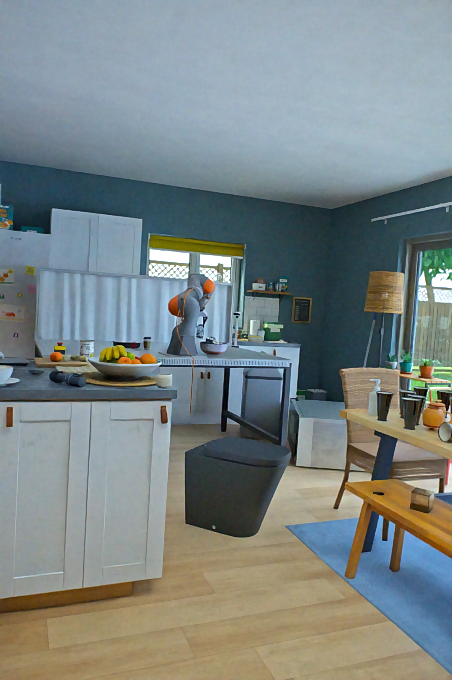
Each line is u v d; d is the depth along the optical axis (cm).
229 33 253.5
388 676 187.2
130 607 219.4
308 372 670.8
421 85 296.7
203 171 517.7
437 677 188.3
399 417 284.9
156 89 325.6
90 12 242.6
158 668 183.9
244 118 365.9
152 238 589.9
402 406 281.2
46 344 420.8
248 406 512.7
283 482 391.1
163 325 510.5
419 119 347.4
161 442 221.2
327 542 292.3
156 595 229.6
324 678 184.1
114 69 301.1
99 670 181.0
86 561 213.8
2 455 199.0
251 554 273.4
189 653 192.8
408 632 213.3
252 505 286.2
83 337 483.8
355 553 250.8
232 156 459.9
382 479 279.2
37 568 207.9
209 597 230.6
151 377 243.7
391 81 294.1
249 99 332.0
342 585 248.0
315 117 355.6
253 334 623.0
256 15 236.4
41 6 240.2
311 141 406.1
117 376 227.3
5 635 196.4
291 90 314.5
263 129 385.8
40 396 200.7
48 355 347.2
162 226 588.2
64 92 339.7
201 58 281.0
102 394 209.1
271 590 239.6
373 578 255.5
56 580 210.0
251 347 573.5
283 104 336.6
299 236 650.8
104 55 284.6
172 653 192.2
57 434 206.5
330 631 211.5
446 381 462.1
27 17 250.5
